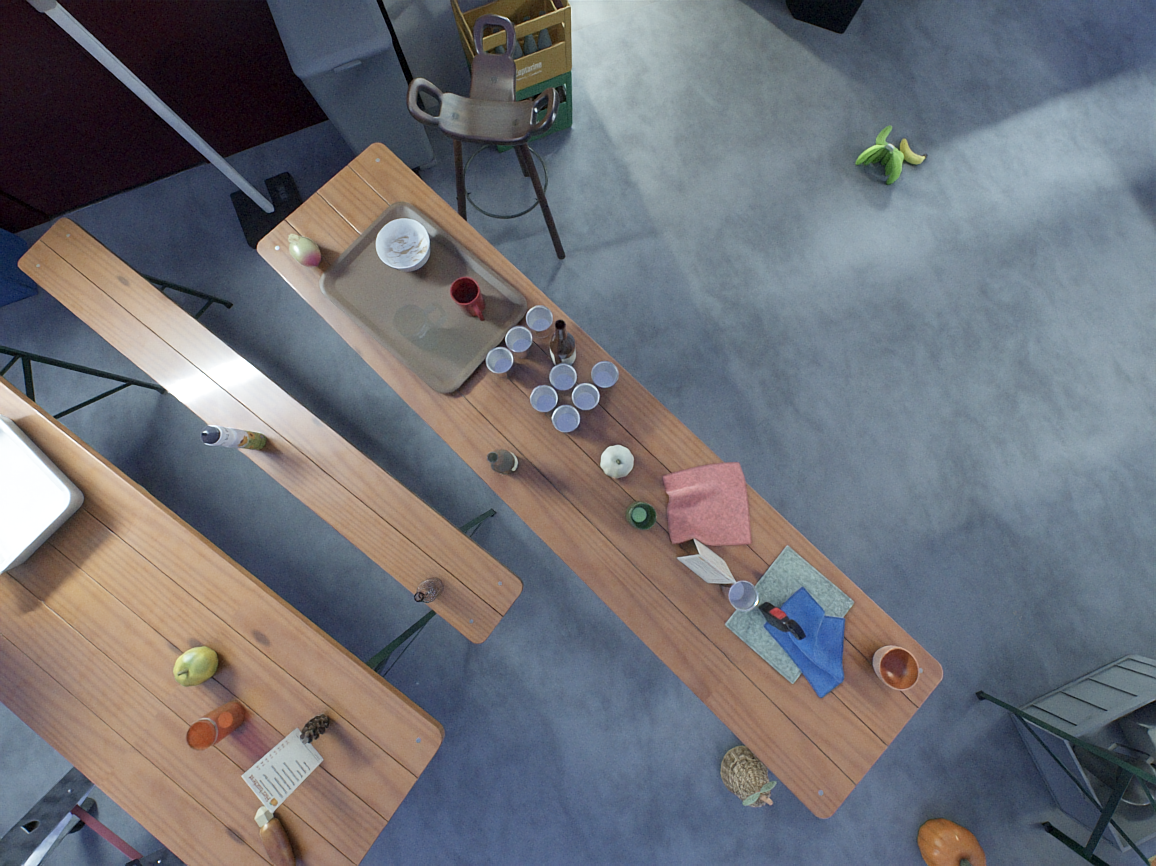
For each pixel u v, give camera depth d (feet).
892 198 7.089
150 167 6.922
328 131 7.260
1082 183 7.124
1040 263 6.934
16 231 6.996
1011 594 6.242
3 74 5.299
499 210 7.063
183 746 3.653
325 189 4.351
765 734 3.664
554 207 7.070
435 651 6.140
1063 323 6.797
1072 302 6.844
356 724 3.676
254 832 3.564
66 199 6.875
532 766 5.937
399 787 3.610
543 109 6.792
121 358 6.726
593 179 7.138
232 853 3.543
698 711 6.031
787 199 7.087
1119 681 5.797
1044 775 5.846
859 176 7.143
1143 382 6.667
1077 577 6.274
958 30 7.521
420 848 5.801
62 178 6.582
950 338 6.765
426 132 7.256
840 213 7.053
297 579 6.275
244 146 7.158
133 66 5.673
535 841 5.812
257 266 6.932
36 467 3.960
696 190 7.110
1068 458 6.509
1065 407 6.615
